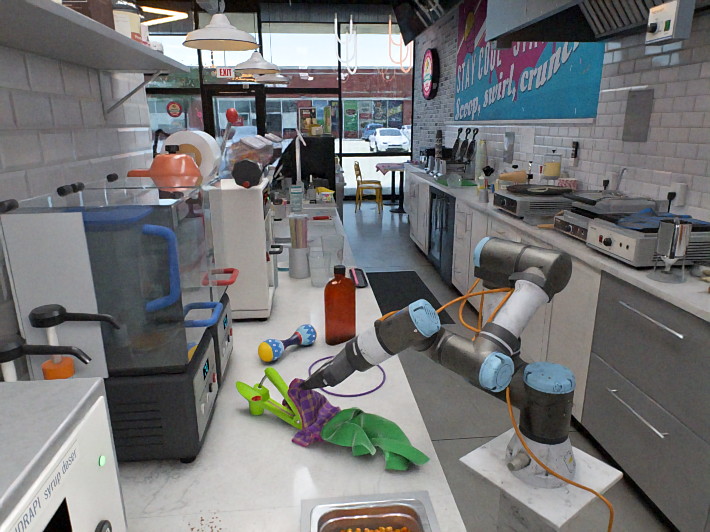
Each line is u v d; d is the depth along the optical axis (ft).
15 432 0.989
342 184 17.477
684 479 5.585
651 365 6.070
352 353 2.868
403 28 24.617
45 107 3.596
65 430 1.015
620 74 10.165
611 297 6.838
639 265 6.469
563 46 13.082
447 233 15.020
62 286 2.479
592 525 6.231
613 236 6.898
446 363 2.790
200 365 2.912
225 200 4.535
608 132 10.622
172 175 3.897
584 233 7.864
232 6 29.062
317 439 3.037
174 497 2.604
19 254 2.416
